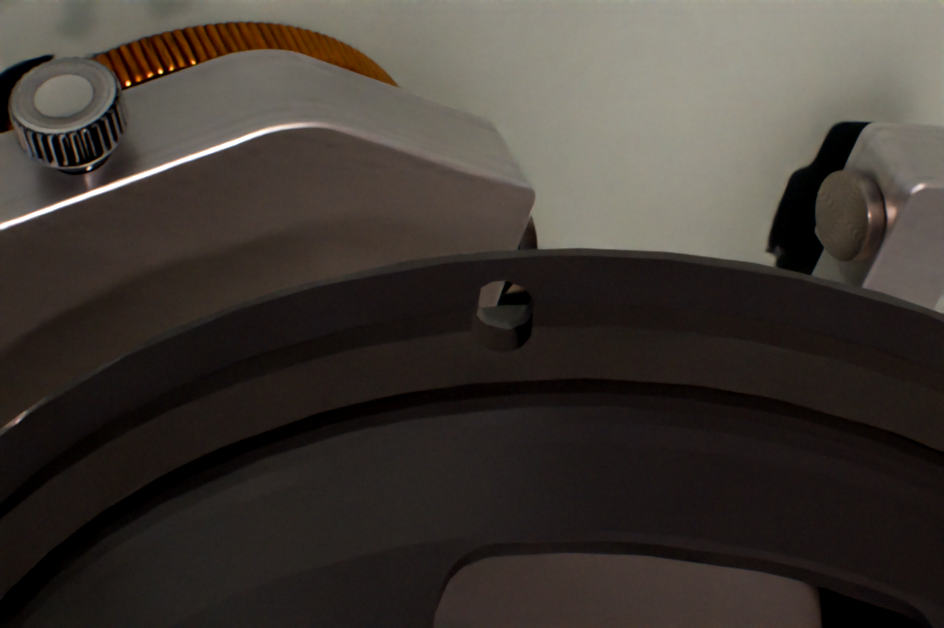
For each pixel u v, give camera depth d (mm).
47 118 162
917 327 149
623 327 146
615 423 146
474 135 184
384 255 182
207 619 145
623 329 146
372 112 176
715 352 147
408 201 179
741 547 143
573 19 192
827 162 218
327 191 174
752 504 144
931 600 145
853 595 144
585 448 145
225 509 148
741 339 146
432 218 181
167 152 167
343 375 148
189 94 170
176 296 175
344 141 172
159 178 166
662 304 148
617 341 146
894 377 148
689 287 147
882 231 207
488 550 142
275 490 148
